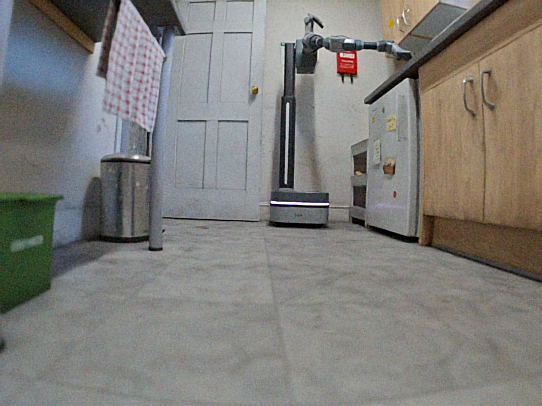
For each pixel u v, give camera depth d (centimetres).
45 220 50.9
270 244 125.4
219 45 216.0
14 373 25.9
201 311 51.7
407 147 132.5
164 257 92.6
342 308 54.8
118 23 59.5
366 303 57.2
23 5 66.1
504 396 24.8
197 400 26.9
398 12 185.6
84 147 111.1
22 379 25.2
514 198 69.8
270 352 38.2
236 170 219.0
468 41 86.0
